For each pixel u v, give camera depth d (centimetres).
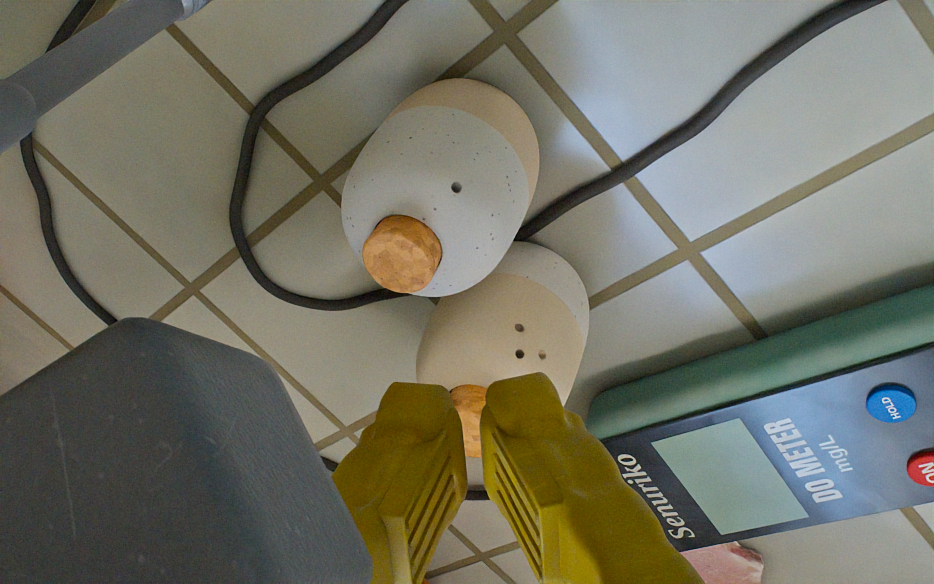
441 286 27.5
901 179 28.5
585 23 28.5
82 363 6.2
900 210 29.1
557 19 28.7
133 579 5.8
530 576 47.0
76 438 6.1
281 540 6.2
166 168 37.5
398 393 20.3
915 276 30.4
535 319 29.9
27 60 36.2
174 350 6.4
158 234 40.0
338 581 6.9
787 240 31.0
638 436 34.2
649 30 28.0
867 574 39.5
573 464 18.9
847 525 38.1
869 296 31.3
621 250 33.2
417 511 18.3
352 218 27.0
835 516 33.7
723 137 29.4
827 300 31.9
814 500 33.5
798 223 30.5
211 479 5.9
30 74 18.6
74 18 33.7
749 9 26.8
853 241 30.3
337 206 36.0
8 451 6.2
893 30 25.9
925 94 26.7
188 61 33.9
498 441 19.9
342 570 6.9
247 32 32.4
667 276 33.3
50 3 34.2
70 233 41.7
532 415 19.7
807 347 30.9
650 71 28.8
